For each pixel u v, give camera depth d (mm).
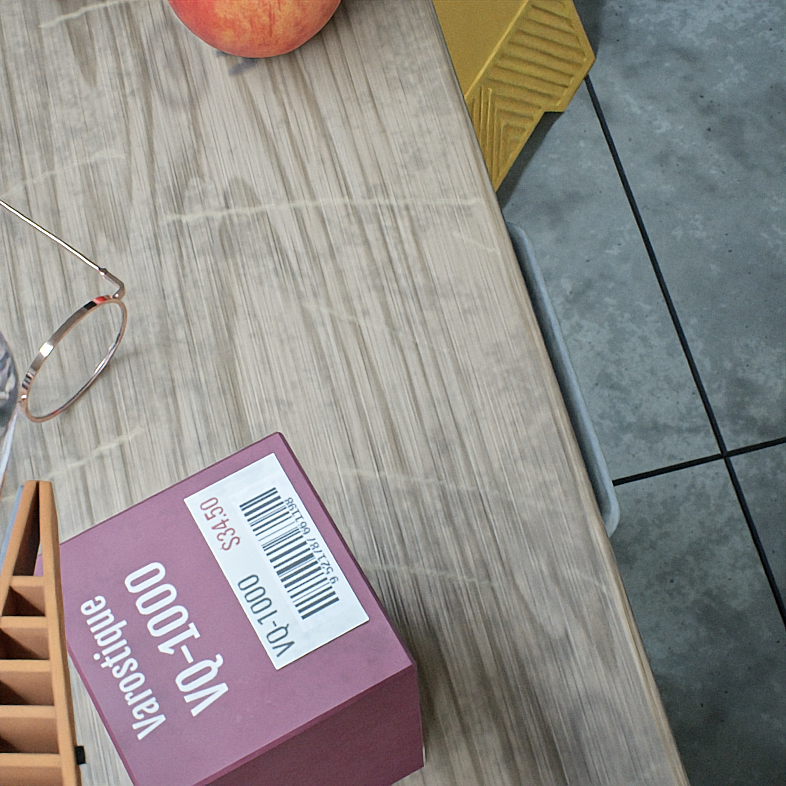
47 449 587
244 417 588
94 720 547
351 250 614
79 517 576
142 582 458
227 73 648
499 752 536
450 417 585
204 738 440
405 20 654
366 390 590
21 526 273
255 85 645
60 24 661
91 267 581
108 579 459
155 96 645
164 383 595
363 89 642
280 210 622
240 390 593
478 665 548
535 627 553
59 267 616
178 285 611
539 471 575
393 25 654
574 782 531
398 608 557
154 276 613
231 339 601
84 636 453
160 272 614
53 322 607
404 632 554
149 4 663
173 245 618
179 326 604
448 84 641
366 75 645
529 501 571
